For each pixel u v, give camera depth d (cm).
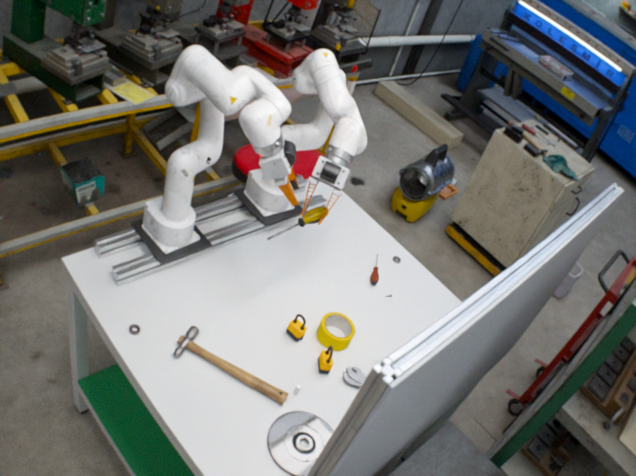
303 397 139.4
